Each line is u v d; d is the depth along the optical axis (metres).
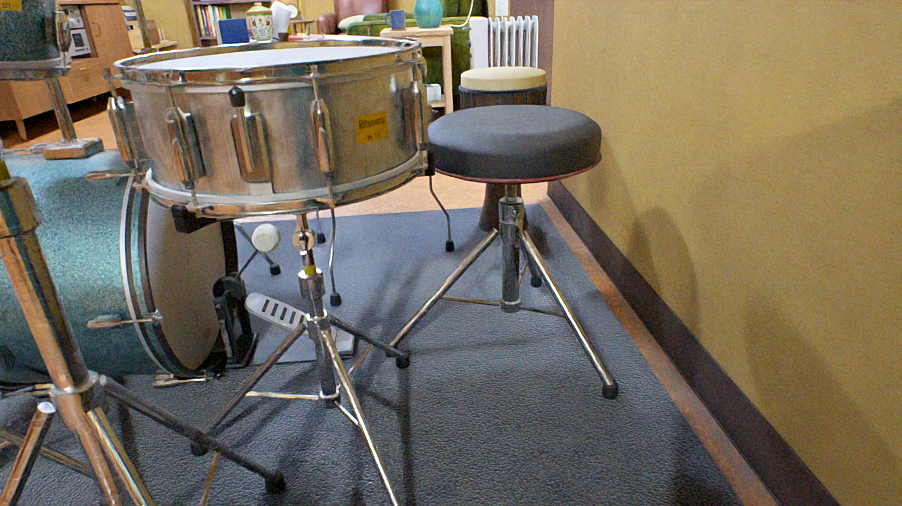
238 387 1.159
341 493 0.900
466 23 3.337
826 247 0.726
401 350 1.258
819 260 0.740
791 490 0.825
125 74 0.629
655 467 0.923
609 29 1.432
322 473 0.940
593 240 1.672
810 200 0.749
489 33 3.074
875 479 0.671
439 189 2.307
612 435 0.993
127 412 1.101
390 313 1.407
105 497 0.539
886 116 0.620
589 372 1.159
